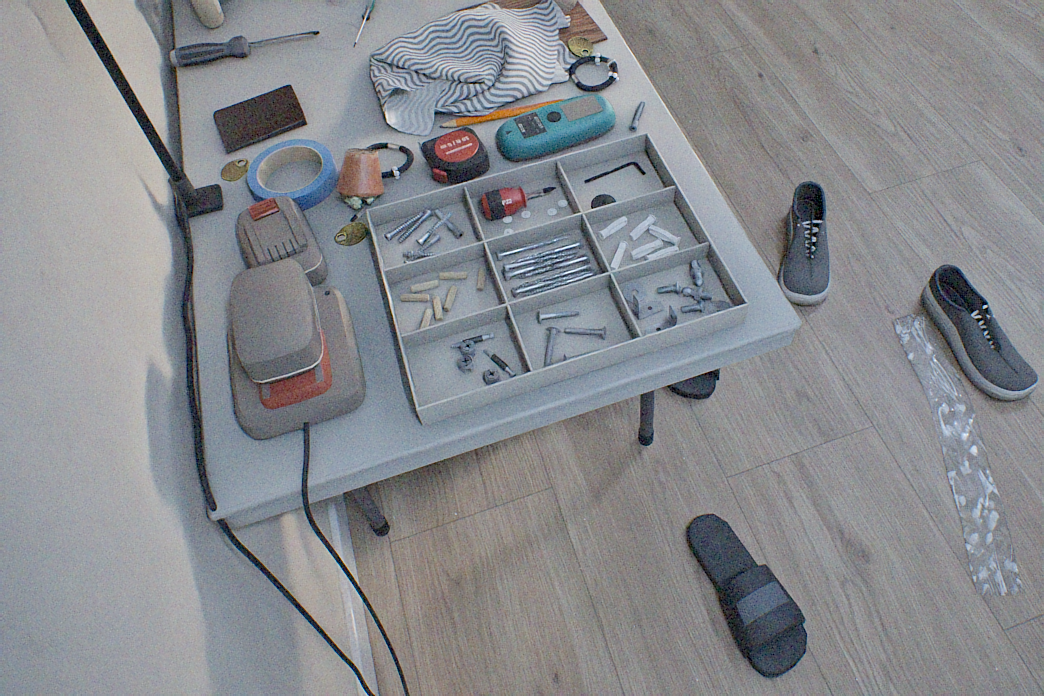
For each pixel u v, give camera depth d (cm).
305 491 79.2
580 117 104.6
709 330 87.0
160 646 65.5
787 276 178.2
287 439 82.4
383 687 136.6
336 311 87.5
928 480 153.8
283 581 105.3
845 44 232.2
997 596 140.8
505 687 135.8
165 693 64.0
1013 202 193.9
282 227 91.9
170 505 76.0
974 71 222.6
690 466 157.7
